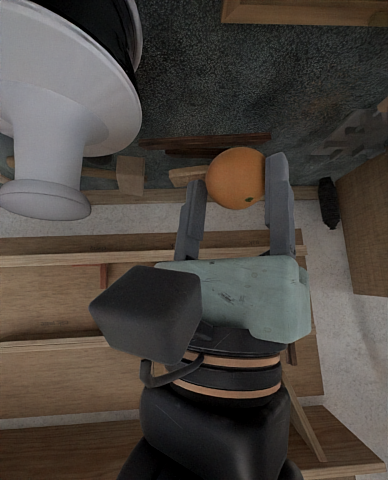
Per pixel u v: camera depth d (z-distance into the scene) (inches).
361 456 17.50
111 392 23.12
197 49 10.21
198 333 3.14
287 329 3.36
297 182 25.64
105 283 23.02
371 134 16.86
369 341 25.97
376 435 24.41
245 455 2.96
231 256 22.72
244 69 11.30
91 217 26.61
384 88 12.86
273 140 17.40
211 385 3.54
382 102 13.27
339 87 12.66
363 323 26.26
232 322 3.88
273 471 3.26
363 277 24.14
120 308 1.99
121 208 26.97
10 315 23.80
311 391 24.12
